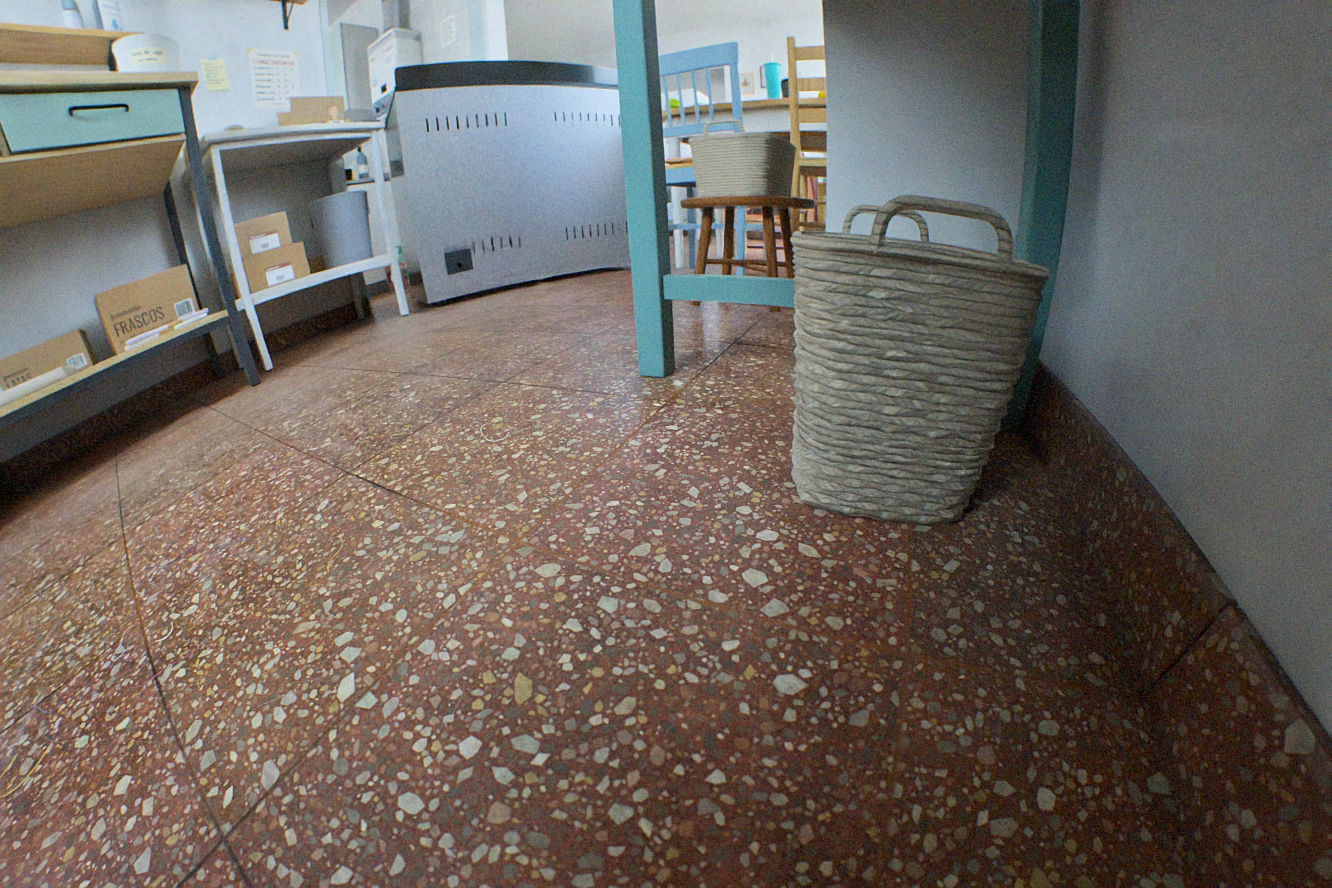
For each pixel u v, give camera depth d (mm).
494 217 1568
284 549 356
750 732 211
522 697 236
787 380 639
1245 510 122
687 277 578
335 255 1283
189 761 162
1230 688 102
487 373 763
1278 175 86
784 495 394
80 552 338
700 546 344
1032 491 364
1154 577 185
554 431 535
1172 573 167
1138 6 148
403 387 750
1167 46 135
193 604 282
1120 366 268
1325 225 69
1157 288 207
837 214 523
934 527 337
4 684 157
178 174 845
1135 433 241
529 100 1410
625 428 529
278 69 991
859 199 498
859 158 469
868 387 293
